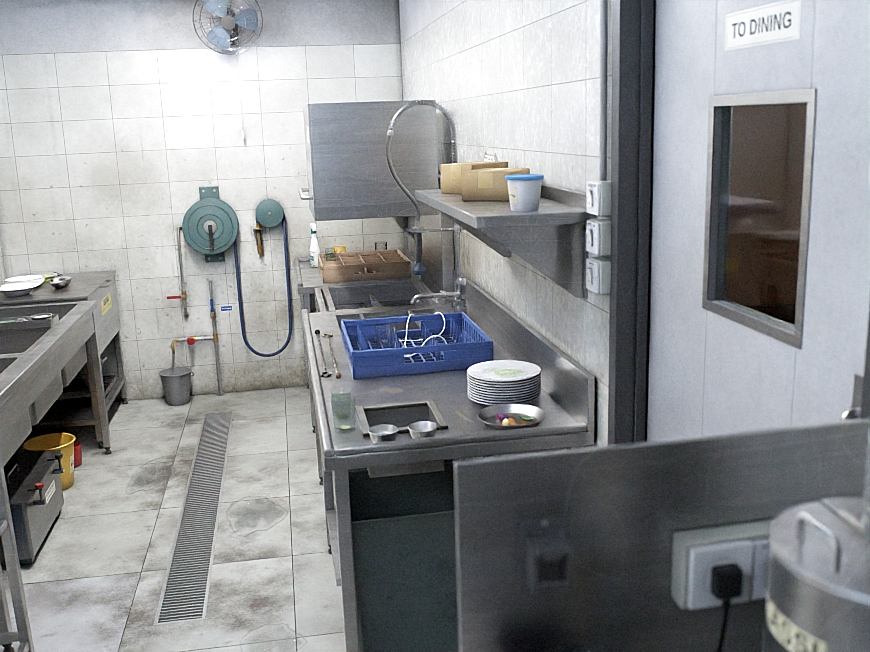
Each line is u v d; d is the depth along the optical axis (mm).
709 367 1900
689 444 1088
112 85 5213
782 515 903
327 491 3462
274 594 3232
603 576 1110
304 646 2899
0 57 5066
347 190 3990
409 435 2424
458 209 2444
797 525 841
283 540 3659
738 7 1667
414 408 2666
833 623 773
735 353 1783
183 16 5200
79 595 3258
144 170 5355
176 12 5188
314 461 4518
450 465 2820
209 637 2965
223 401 5569
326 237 5649
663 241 2085
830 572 786
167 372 5593
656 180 2098
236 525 3811
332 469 2289
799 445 1118
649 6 2017
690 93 1891
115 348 5484
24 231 5305
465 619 1086
